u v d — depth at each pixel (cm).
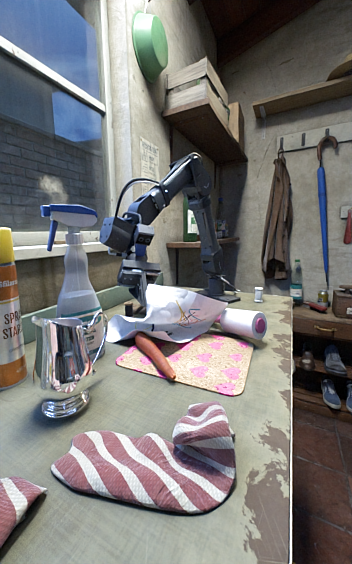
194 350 51.2
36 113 405.5
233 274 210.7
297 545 98.2
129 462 25.9
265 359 47.2
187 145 141.6
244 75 186.1
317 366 168.4
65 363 32.1
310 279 182.8
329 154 167.2
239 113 160.1
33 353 52.5
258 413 33.3
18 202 209.2
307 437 149.2
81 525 21.0
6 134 198.7
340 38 156.5
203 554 18.9
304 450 140.4
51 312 62.7
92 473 24.2
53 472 25.4
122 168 97.8
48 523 21.2
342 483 121.5
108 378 42.5
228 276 213.1
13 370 40.7
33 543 19.9
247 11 164.9
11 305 39.8
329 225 172.6
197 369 44.0
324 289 179.3
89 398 36.9
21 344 42.0
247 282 205.8
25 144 212.5
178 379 41.2
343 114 160.8
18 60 65.2
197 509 21.6
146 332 52.3
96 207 292.2
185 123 117.8
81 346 34.1
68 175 254.4
